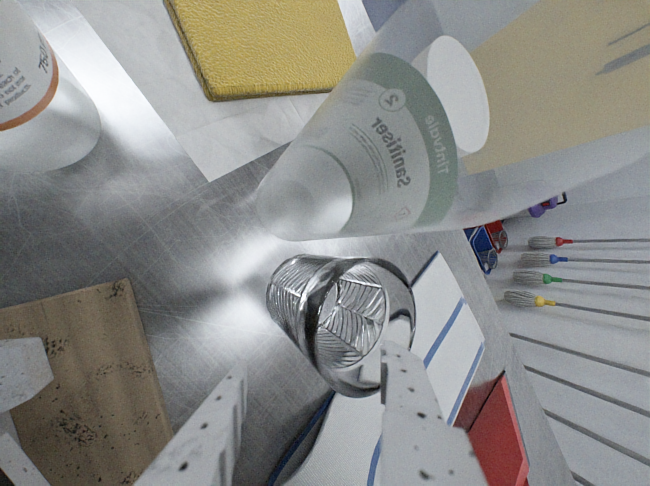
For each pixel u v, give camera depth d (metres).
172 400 0.154
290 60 0.198
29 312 0.116
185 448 0.051
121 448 0.131
